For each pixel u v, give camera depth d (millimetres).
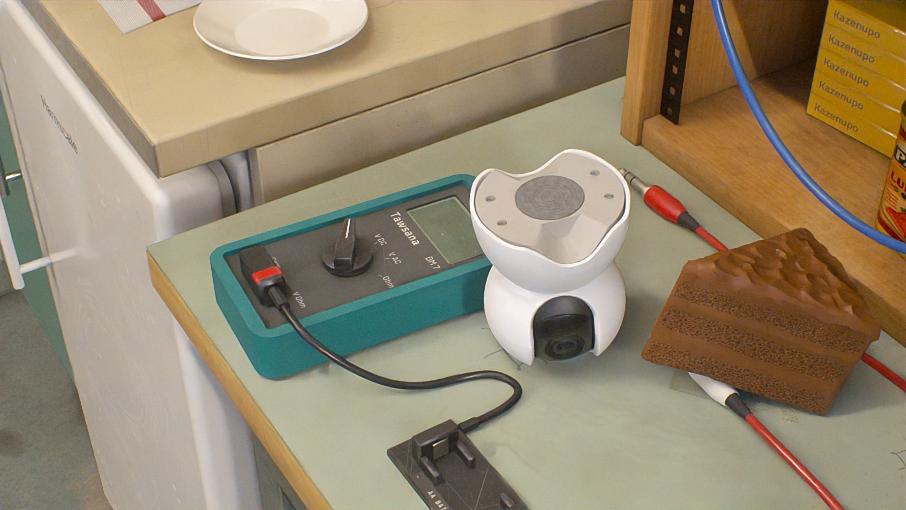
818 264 673
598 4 982
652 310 750
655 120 866
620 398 695
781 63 915
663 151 858
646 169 858
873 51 808
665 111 864
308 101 881
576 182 659
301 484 669
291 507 899
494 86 969
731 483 649
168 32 938
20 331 1985
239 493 1105
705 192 834
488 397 695
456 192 786
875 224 779
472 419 674
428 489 639
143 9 962
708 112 873
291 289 716
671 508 636
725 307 651
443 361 717
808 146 842
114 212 1017
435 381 697
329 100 891
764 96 889
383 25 946
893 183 744
